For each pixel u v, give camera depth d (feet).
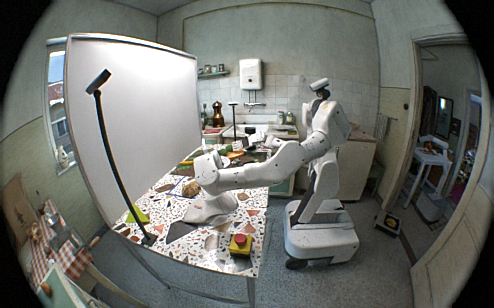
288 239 3.097
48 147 1.785
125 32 3.715
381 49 3.857
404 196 5.018
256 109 6.540
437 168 4.073
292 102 6.111
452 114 2.749
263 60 5.611
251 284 1.524
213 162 1.646
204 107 6.843
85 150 1.347
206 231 1.892
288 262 3.164
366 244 3.521
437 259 0.996
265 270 3.416
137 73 2.143
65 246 0.910
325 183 2.640
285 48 5.212
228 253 1.580
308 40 4.846
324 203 3.991
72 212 2.615
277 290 2.835
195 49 5.811
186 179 3.157
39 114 1.230
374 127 5.626
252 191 2.722
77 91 1.043
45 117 1.623
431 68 3.549
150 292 2.467
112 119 1.808
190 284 2.953
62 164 2.398
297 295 2.627
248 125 6.458
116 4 2.372
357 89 5.191
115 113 1.851
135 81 2.148
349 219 3.281
